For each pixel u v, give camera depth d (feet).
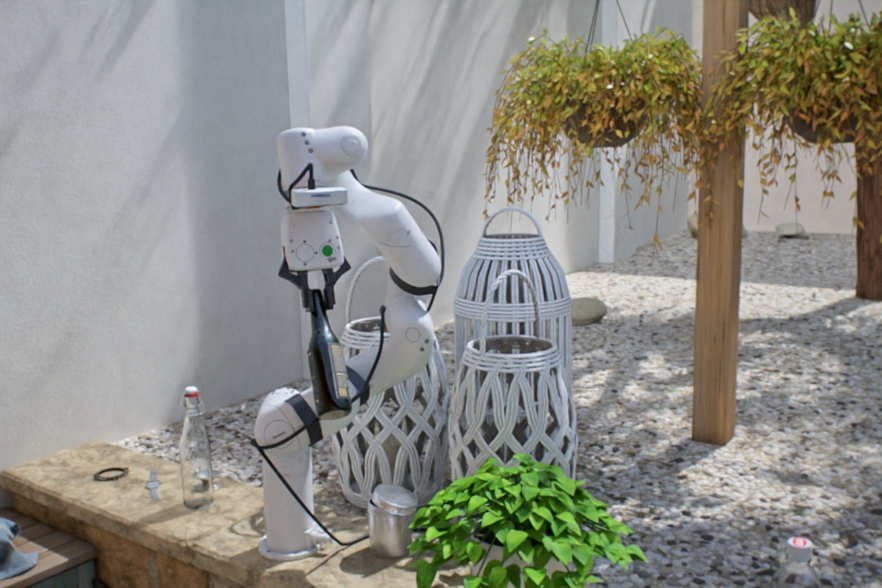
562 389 5.718
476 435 5.669
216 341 8.939
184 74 8.354
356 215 5.224
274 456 5.415
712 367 7.372
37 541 6.521
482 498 4.477
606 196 16.199
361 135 5.006
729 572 5.295
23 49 7.014
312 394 5.100
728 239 7.131
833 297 12.645
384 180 10.988
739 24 6.836
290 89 9.458
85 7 7.439
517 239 6.641
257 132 9.175
